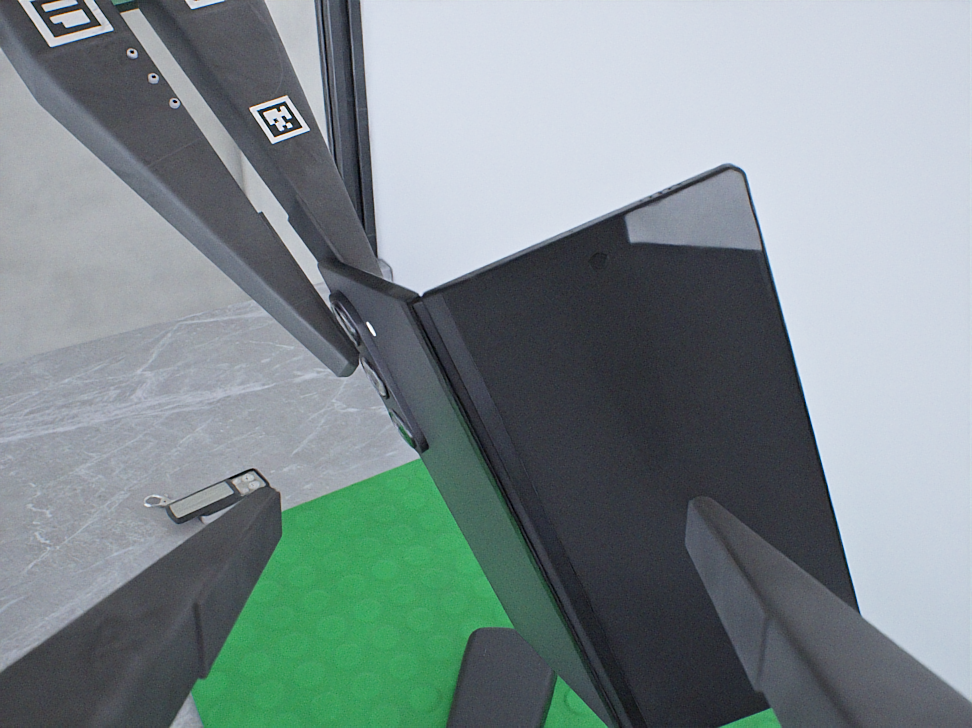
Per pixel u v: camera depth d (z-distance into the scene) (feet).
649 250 0.533
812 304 1.545
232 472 2.300
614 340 0.559
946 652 1.502
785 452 0.614
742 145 1.580
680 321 0.557
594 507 0.619
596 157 1.972
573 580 0.648
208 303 6.656
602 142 1.937
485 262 2.592
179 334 2.998
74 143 5.549
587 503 0.616
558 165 2.113
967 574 1.418
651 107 1.763
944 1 1.180
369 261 0.744
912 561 1.512
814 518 0.645
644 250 0.532
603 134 1.925
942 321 1.328
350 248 0.740
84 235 5.862
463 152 2.513
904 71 1.263
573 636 0.686
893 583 1.565
